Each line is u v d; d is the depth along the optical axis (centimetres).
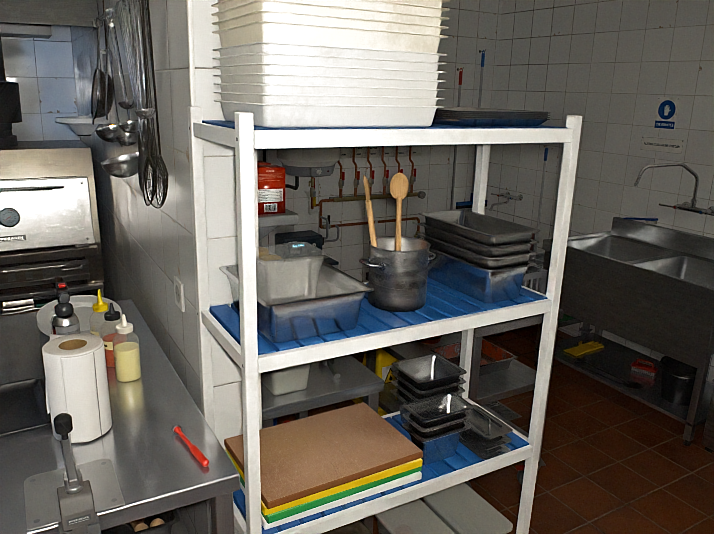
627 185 414.0
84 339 137.1
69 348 137.0
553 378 400.1
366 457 155.1
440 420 161.9
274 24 111.3
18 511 112.1
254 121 121.2
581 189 448.4
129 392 157.9
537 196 487.2
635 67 398.1
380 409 348.9
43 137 357.2
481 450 173.3
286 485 143.2
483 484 288.9
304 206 454.0
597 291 362.1
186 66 142.5
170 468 126.8
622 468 303.4
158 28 162.6
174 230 172.0
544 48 463.0
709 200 365.3
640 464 307.0
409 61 125.9
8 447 132.0
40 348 182.5
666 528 260.6
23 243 278.9
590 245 410.6
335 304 133.2
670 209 388.4
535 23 467.7
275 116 116.4
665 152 386.3
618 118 414.0
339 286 147.0
